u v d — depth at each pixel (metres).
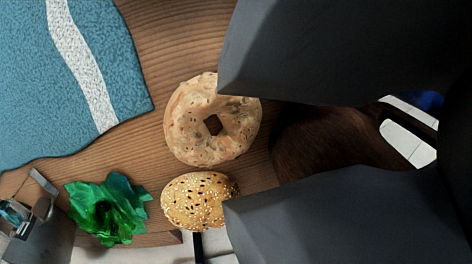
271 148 0.182
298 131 0.140
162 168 0.175
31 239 0.068
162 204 0.167
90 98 0.106
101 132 0.124
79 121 0.110
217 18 0.115
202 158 0.149
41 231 0.091
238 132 0.150
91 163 0.141
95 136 0.124
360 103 0.059
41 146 0.096
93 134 0.122
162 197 0.167
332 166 0.104
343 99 0.052
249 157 0.203
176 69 0.129
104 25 0.079
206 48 0.127
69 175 0.135
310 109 0.149
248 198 0.055
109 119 0.121
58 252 0.099
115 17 0.080
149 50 0.112
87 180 0.149
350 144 0.102
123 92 0.116
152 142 0.156
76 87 0.095
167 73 0.128
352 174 0.054
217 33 0.122
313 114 0.139
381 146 0.091
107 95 0.112
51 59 0.069
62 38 0.066
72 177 0.138
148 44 0.109
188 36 0.117
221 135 0.158
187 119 0.126
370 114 0.126
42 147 0.097
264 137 0.194
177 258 0.258
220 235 0.306
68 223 0.154
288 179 0.137
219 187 0.171
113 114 0.121
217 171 0.200
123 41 0.094
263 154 0.207
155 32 0.106
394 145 0.414
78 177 0.142
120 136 0.141
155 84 0.129
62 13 0.054
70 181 0.140
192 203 0.155
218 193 0.167
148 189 0.185
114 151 0.146
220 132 0.167
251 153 0.200
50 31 0.056
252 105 0.134
